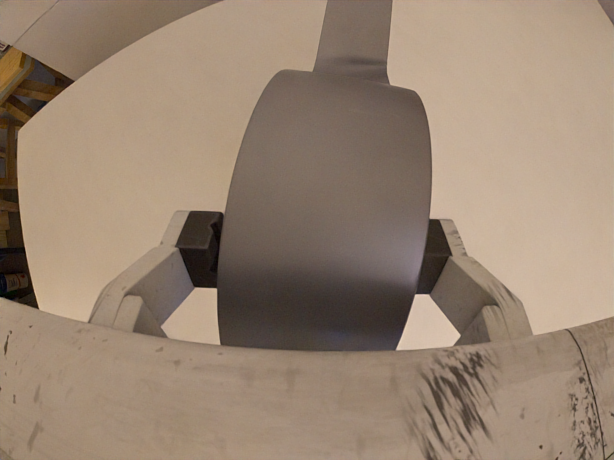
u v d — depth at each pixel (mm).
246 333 87
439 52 326
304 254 78
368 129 83
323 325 82
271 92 90
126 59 350
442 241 82
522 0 313
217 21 342
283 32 337
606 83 304
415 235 76
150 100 348
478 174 326
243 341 89
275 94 89
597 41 301
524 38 316
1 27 233
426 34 326
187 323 348
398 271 77
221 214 91
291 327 84
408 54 329
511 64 319
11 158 984
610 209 311
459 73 325
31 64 430
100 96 353
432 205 330
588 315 316
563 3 304
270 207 78
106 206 353
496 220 326
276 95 89
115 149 352
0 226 1182
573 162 316
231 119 342
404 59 329
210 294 346
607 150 309
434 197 330
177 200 347
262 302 82
